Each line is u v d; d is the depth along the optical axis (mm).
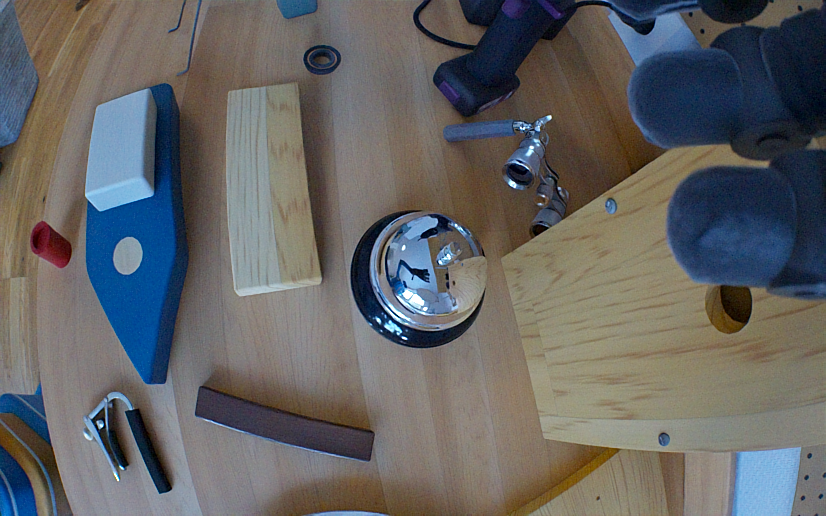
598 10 402
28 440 319
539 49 424
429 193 316
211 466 204
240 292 235
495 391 284
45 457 331
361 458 229
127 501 166
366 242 272
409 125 329
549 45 435
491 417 277
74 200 214
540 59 418
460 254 243
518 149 289
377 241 260
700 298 149
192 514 185
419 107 339
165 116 229
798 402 92
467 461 261
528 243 279
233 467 209
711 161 134
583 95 423
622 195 190
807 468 165
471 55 324
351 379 255
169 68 273
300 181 266
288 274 245
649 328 181
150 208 210
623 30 373
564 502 253
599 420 221
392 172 311
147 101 200
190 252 243
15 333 678
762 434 108
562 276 247
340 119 311
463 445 264
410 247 238
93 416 172
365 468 238
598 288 217
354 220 290
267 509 207
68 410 169
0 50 478
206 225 252
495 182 339
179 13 291
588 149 394
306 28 330
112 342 203
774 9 182
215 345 232
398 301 239
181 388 214
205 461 203
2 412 326
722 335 137
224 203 261
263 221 250
